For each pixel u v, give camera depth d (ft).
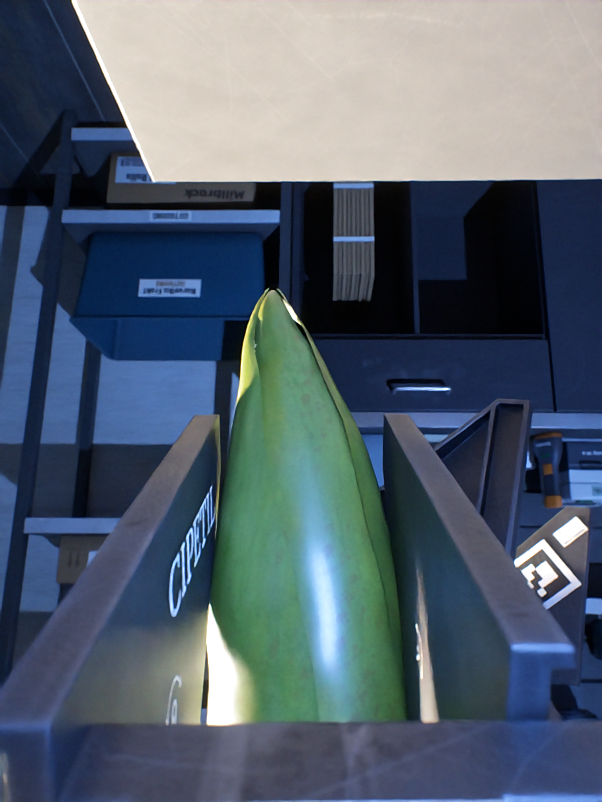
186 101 1.427
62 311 6.742
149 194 5.816
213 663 0.330
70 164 5.773
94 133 5.776
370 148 1.577
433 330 6.527
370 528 0.333
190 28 1.236
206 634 0.329
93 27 1.238
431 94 1.399
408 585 0.296
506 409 0.710
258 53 1.293
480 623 0.177
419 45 1.270
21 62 5.344
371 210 5.680
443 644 0.223
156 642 0.217
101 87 5.600
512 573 0.187
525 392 4.996
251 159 1.624
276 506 0.332
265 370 0.372
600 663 5.690
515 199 5.999
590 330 5.114
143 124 1.502
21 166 6.714
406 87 1.379
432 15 1.202
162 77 1.359
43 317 5.353
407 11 1.194
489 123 1.487
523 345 5.094
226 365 6.550
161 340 6.485
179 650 0.257
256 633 0.310
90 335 5.860
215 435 0.365
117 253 5.621
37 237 6.970
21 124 6.083
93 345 6.498
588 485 5.243
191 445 0.317
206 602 0.329
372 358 5.095
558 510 6.035
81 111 5.896
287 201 5.582
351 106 1.436
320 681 0.296
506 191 6.301
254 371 0.371
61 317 6.725
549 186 5.450
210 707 0.328
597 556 5.922
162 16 1.211
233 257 5.584
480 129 1.507
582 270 5.247
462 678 0.197
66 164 5.723
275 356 0.374
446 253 6.743
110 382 6.531
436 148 1.575
